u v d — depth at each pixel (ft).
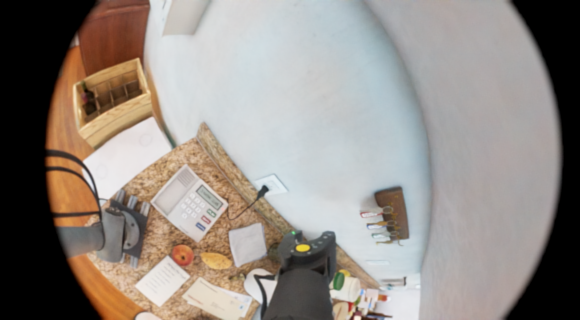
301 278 0.327
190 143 1.270
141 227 0.552
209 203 1.132
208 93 0.969
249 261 1.326
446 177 0.392
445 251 0.395
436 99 0.299
